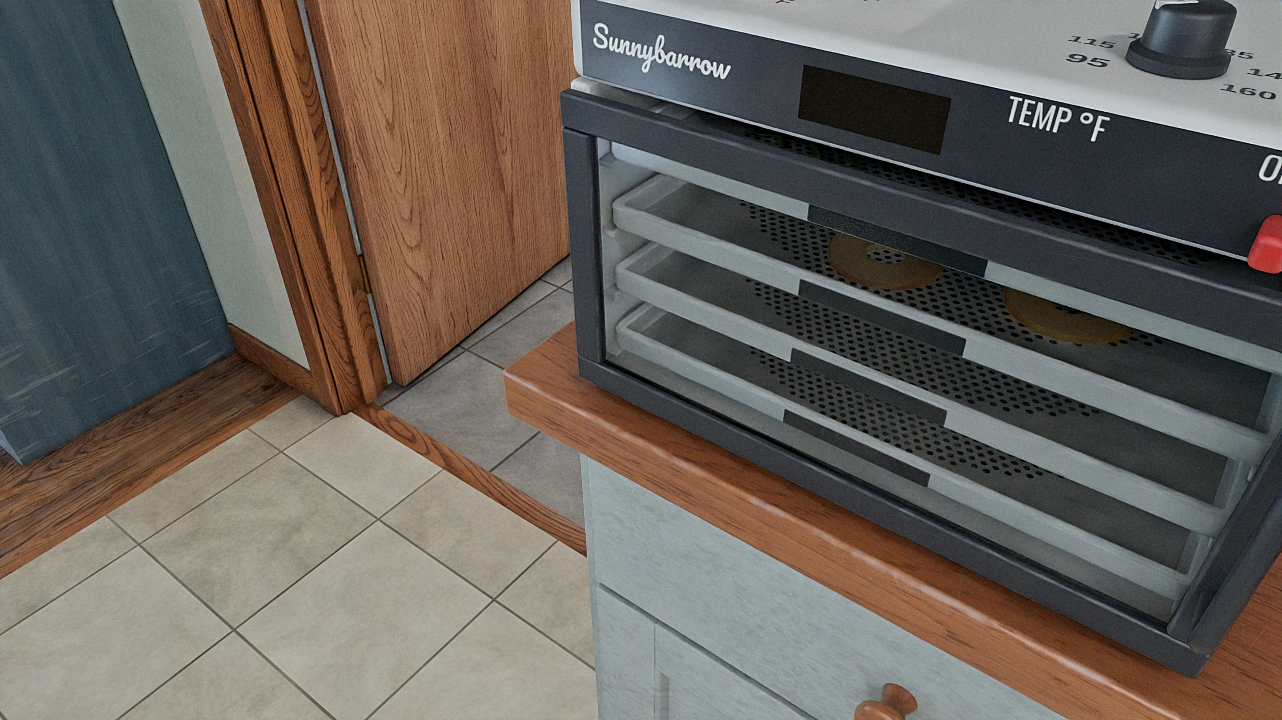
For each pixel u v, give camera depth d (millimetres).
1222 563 333
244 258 1823
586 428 530
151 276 1866
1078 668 388
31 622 1499
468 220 1978
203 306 1989
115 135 1705
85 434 1870
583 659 1430
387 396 1956
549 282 2314
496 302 2172
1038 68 309
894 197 341
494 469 1774
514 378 553
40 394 1771
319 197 1637
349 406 1907
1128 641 378
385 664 1427
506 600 1523
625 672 731
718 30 364
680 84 389
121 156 1728
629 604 675
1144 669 386
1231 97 286
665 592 629
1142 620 371
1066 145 302
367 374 1900
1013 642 403
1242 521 320
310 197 1631
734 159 379
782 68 354
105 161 1708
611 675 750
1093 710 393
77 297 1759
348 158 1636
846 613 516
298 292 1709
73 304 1758
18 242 1637
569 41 2106
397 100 1679
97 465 1796
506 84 1949
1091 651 393
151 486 1747
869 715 504
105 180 1720
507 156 2031
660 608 645
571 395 536
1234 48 323
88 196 1706
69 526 1662
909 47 327
